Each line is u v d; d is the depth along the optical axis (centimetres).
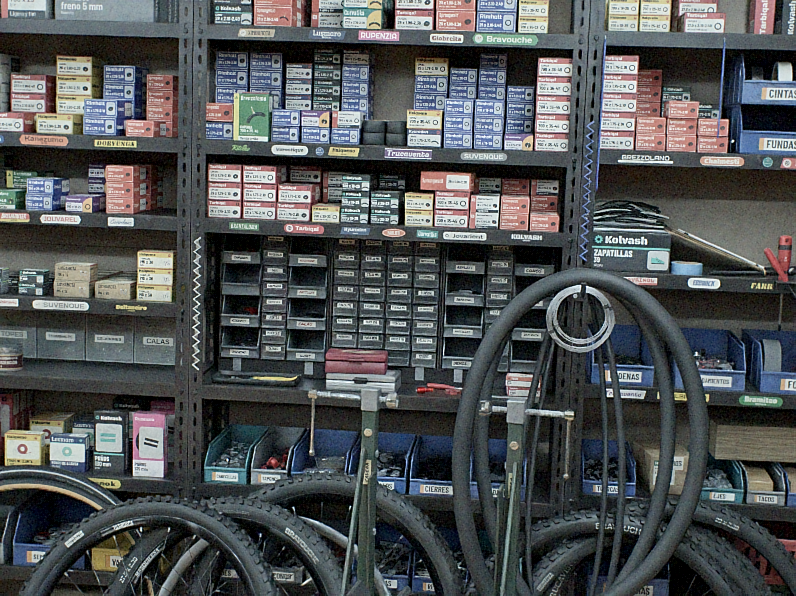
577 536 305.5
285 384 327.8
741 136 306.1
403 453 353.1
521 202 316.0
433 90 329.7
